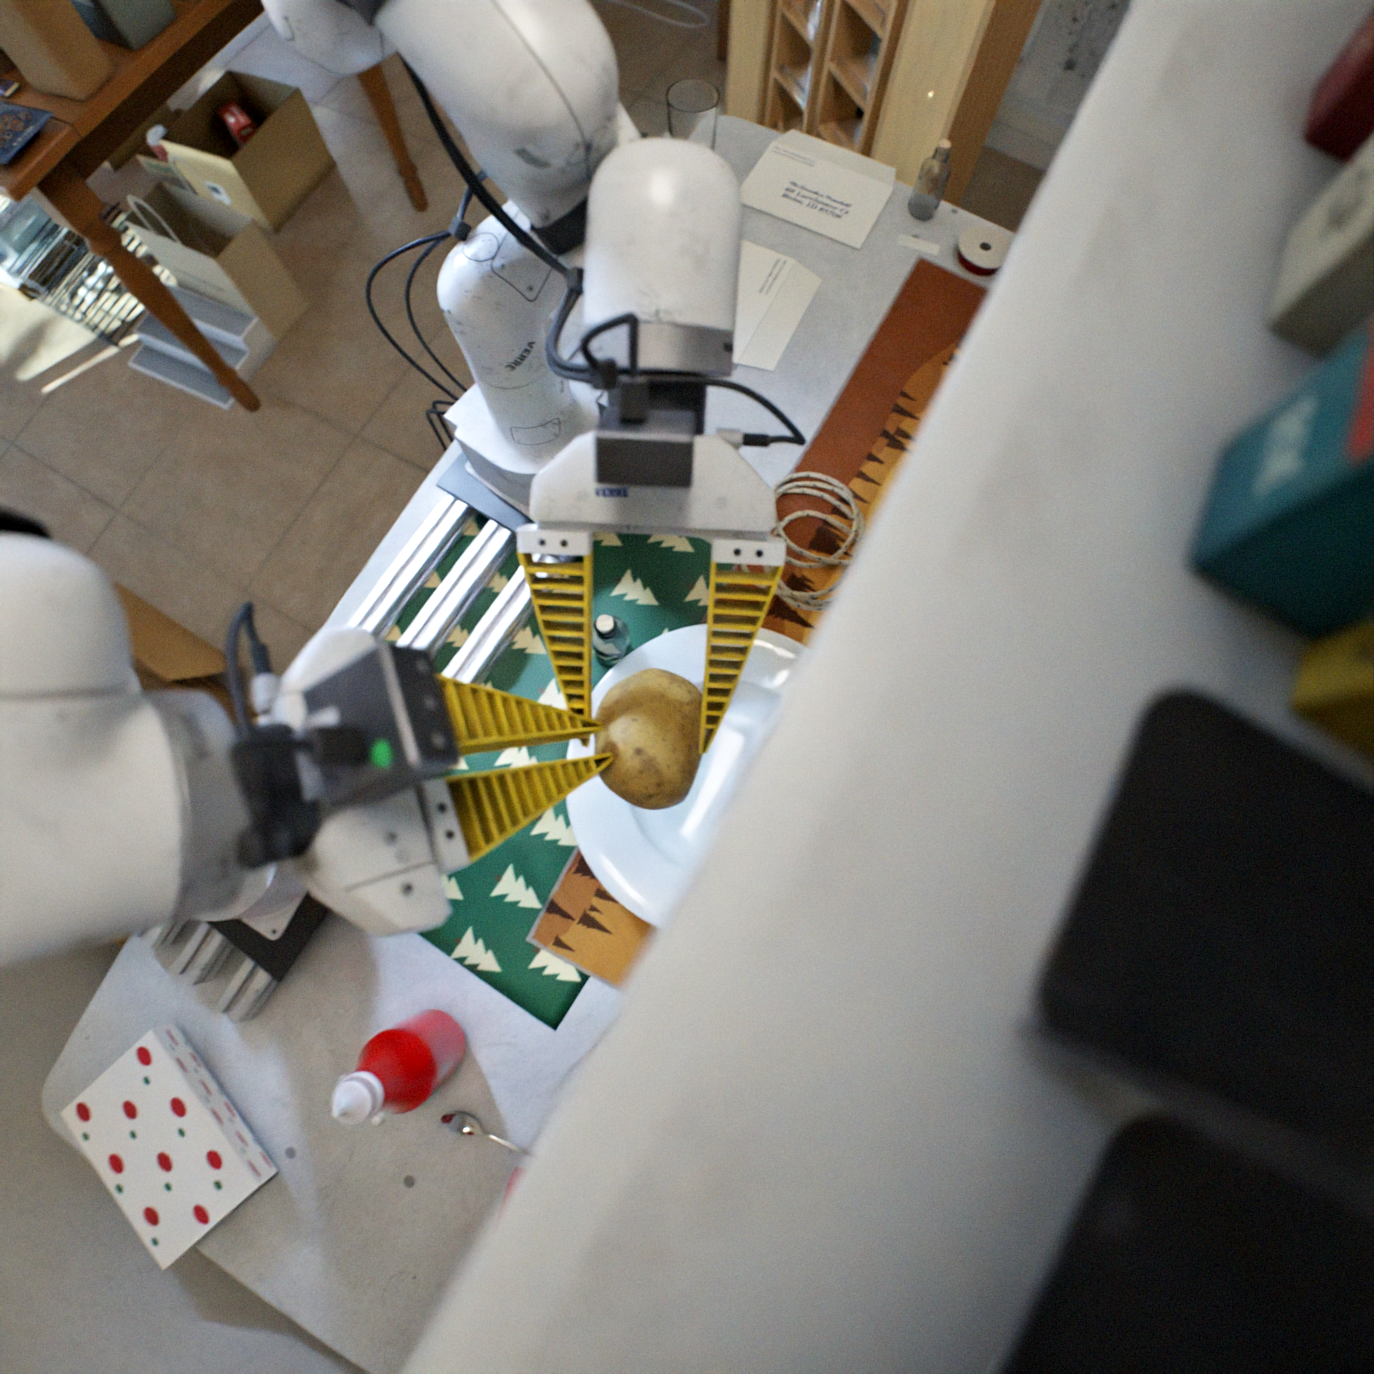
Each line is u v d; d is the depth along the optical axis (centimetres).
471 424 66.4
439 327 170.1
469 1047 63.7
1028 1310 10.5
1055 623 13.5
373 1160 61.1
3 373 169.5
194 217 157.7
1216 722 12.8
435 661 72.5
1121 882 12.1
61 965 93.5
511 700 35.6
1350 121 15.9
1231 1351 10.2
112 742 18.3
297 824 23.5
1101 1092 11.4
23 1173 59.4
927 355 81.4
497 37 25.4
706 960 12.0
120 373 168.5
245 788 17.5
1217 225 16.1
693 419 30.4
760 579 38.5
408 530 76.1
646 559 75.1
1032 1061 11.6
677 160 28.6
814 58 135.8
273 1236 59.3
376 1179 60.7
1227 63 17.7
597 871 63.1
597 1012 64.5
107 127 102.8
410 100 191.1
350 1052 63.4
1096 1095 11.4
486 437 66.0
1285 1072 11.3
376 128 188.3
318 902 63.1
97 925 18.0
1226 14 18.4
